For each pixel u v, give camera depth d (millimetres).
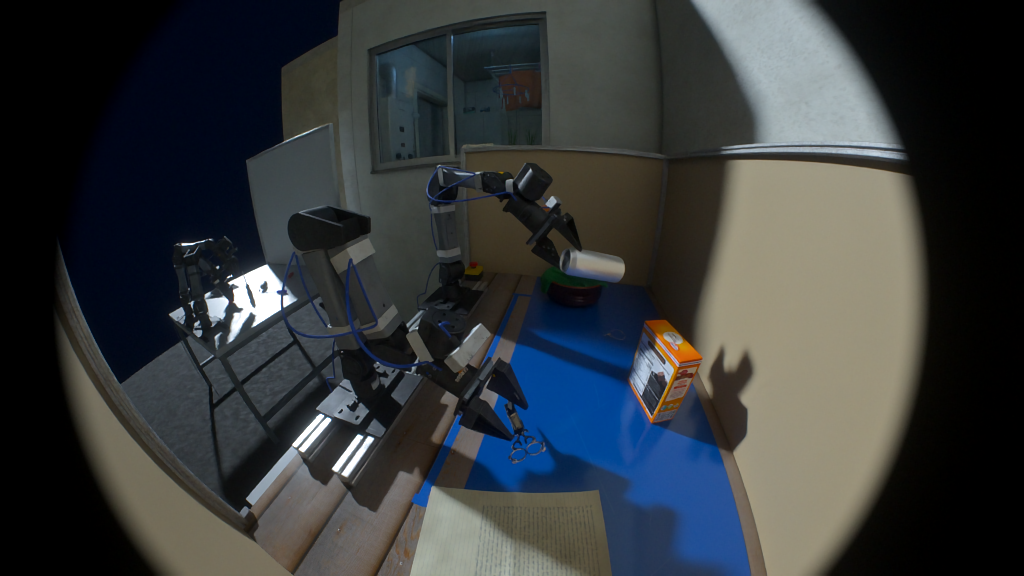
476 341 411
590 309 978
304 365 1849
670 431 466
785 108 283
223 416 1239
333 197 1564
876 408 93
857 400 127
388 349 432
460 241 1659
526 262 1288
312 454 419
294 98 1862
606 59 997
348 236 386
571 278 1053
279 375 1711
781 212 317
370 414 499
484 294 1114
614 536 297
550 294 1008
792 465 209
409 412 565
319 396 1566
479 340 416
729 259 514
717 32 415
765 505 229
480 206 1230
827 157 180
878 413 88
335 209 409
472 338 409
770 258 358
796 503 167
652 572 227
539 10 946
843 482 104
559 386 630
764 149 321
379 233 1791
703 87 607
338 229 348
